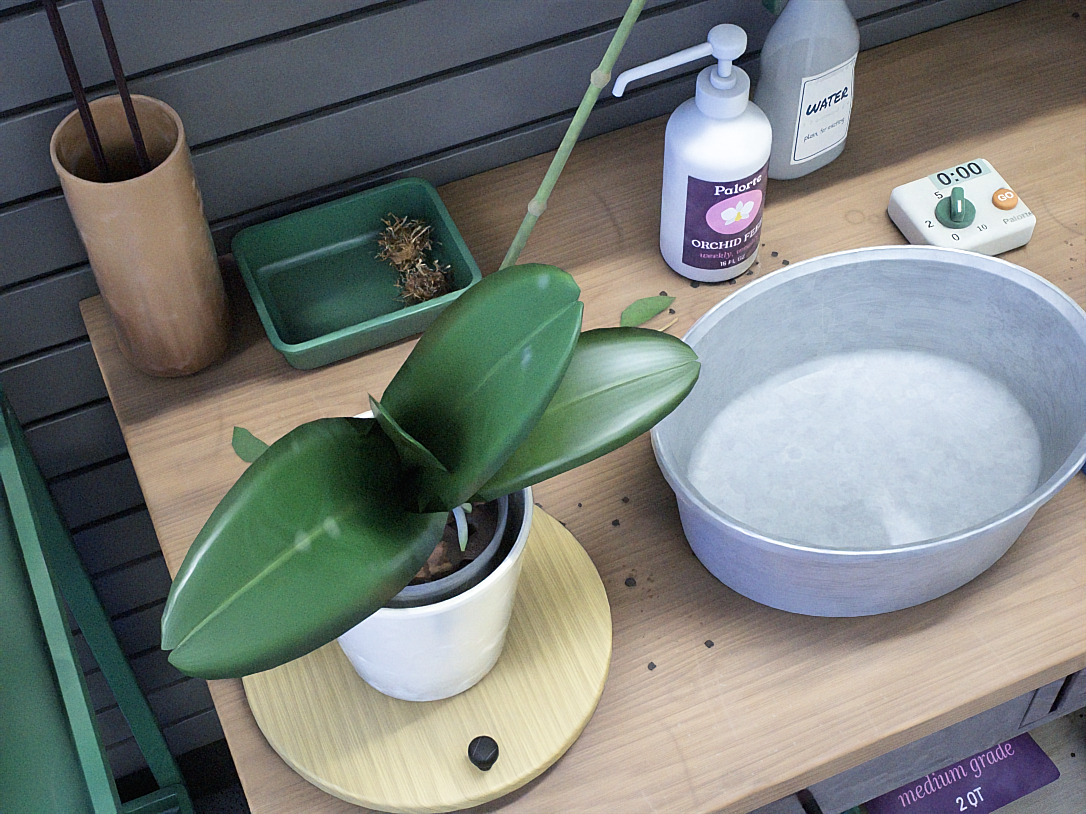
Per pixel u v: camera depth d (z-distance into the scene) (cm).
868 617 104.0
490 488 84.0
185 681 167.5
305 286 121.6
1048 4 139.5
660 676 101.8
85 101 101.7
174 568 107.3
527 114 126.4
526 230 76.4
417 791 94.4
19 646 104.0
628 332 84.9
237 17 108.6
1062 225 124.1
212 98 112.8
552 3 118.9
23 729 100.5
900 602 102.6
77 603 140.4
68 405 129.9
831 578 98.5
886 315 112.0
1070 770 166.8
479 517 89.8
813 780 99.8
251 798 97.5
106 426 133.5
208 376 117.0
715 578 106.0
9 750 99.7
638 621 104.2
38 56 104.7
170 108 104.7
